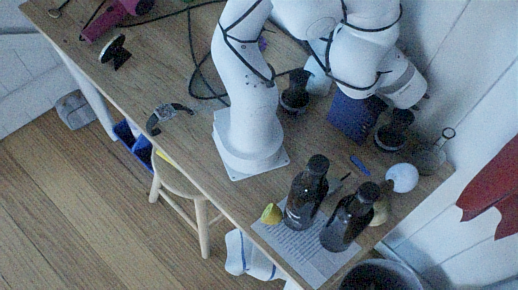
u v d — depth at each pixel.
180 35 1.195
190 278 1.675
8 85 1.696
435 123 1.024
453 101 0.939
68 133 1.905
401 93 0.903
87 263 1.690
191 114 1.086
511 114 0.853
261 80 0.809
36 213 1.763
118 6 1.168
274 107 0.846
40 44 1.636
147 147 1.797
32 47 1.622
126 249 1.713
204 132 1.081
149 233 1.740
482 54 0.812
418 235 1.430
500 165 0.777
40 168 1.839
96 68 1.148
